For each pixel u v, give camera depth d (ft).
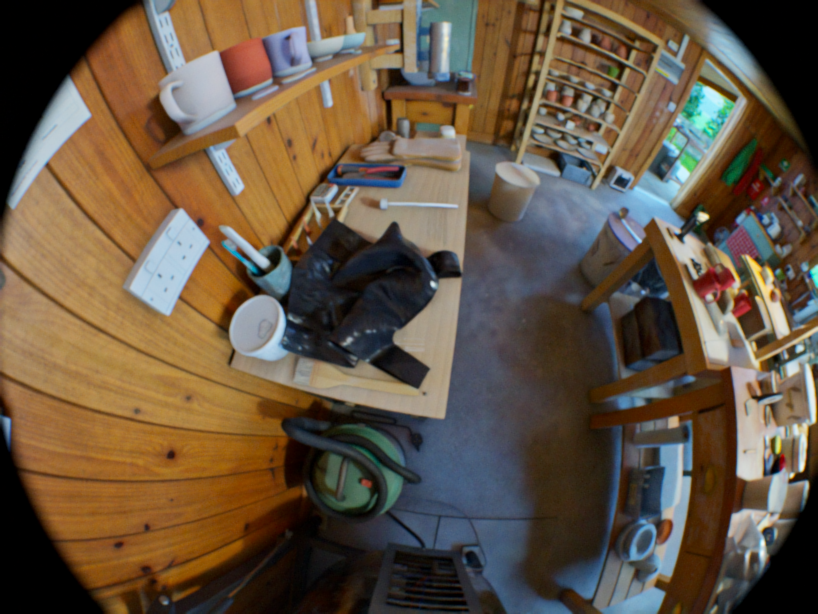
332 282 1.708
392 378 1.456
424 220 2.010
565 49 3.490
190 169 0.848
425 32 1.695
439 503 3.063
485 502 3.065
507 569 2.511
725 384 1.137
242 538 1.418
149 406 0.802
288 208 1.919
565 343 4.148
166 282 0.829
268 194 1.602
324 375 1.433
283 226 1.918
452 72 3.497
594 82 4.059
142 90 0.329
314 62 1.060
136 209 0.607
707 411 1.461
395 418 3.635
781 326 1.191
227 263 1.364
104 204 0.424
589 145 5.620
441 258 1.688
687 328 1.774
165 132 0.588
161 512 0.700
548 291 4.619
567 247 5.163
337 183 2.217
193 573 0.722
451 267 1.668
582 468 3.186
